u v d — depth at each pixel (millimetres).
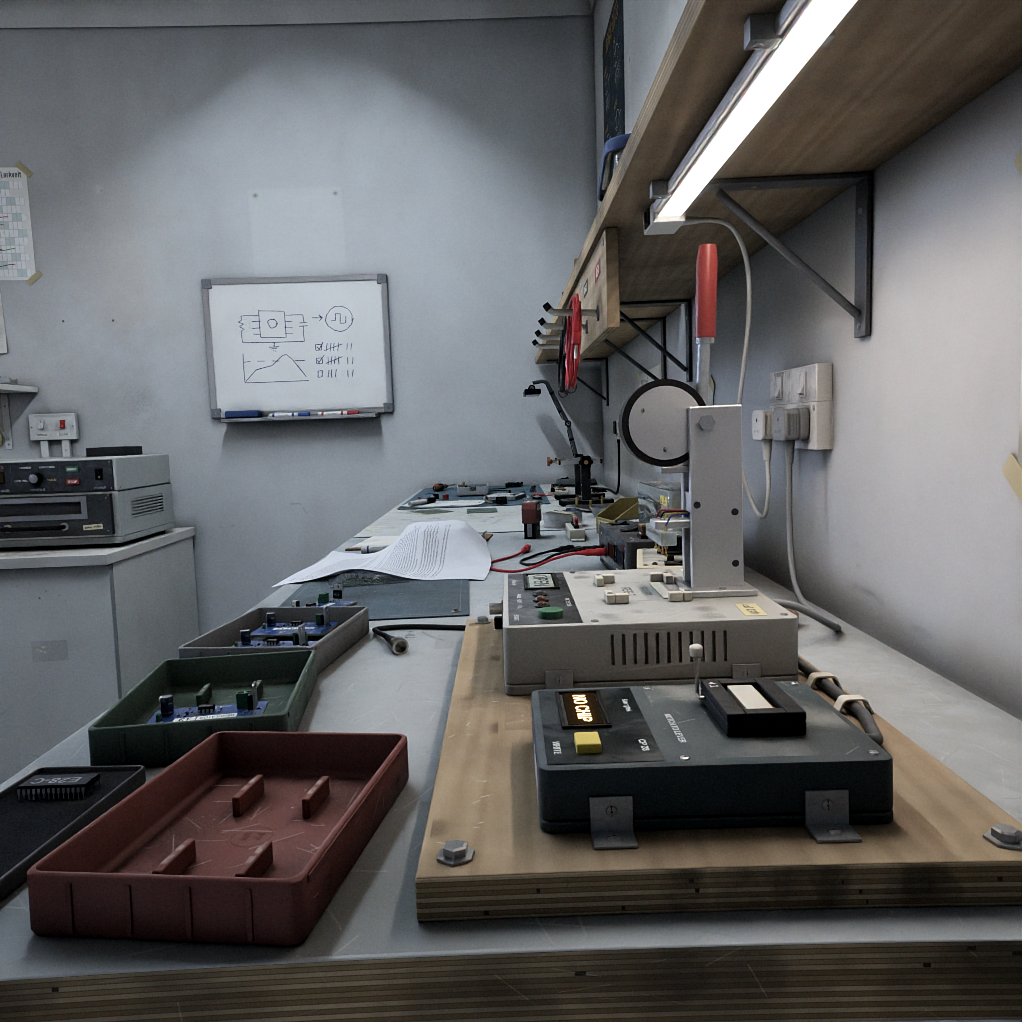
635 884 327
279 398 2795
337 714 573
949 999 310
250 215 2754
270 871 365
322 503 2839
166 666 631
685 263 1123
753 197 806
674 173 703
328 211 2754
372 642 766
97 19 2688
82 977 308
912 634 697
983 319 580
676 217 802
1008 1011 311
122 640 2290
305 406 2798
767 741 377
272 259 2766
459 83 2721
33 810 426
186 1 2658
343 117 2728
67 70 2711
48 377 2797
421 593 977
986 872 327
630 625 537
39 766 505
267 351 2781
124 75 2713
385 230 2760
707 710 419
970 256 594
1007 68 536
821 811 354
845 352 809
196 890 318
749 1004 310
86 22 2690
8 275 2766
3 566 2206
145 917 322
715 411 607
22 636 2247
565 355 1072
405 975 308
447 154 2740
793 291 946
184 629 2718
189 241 2760
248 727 497
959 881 327
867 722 454
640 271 1167
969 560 608
